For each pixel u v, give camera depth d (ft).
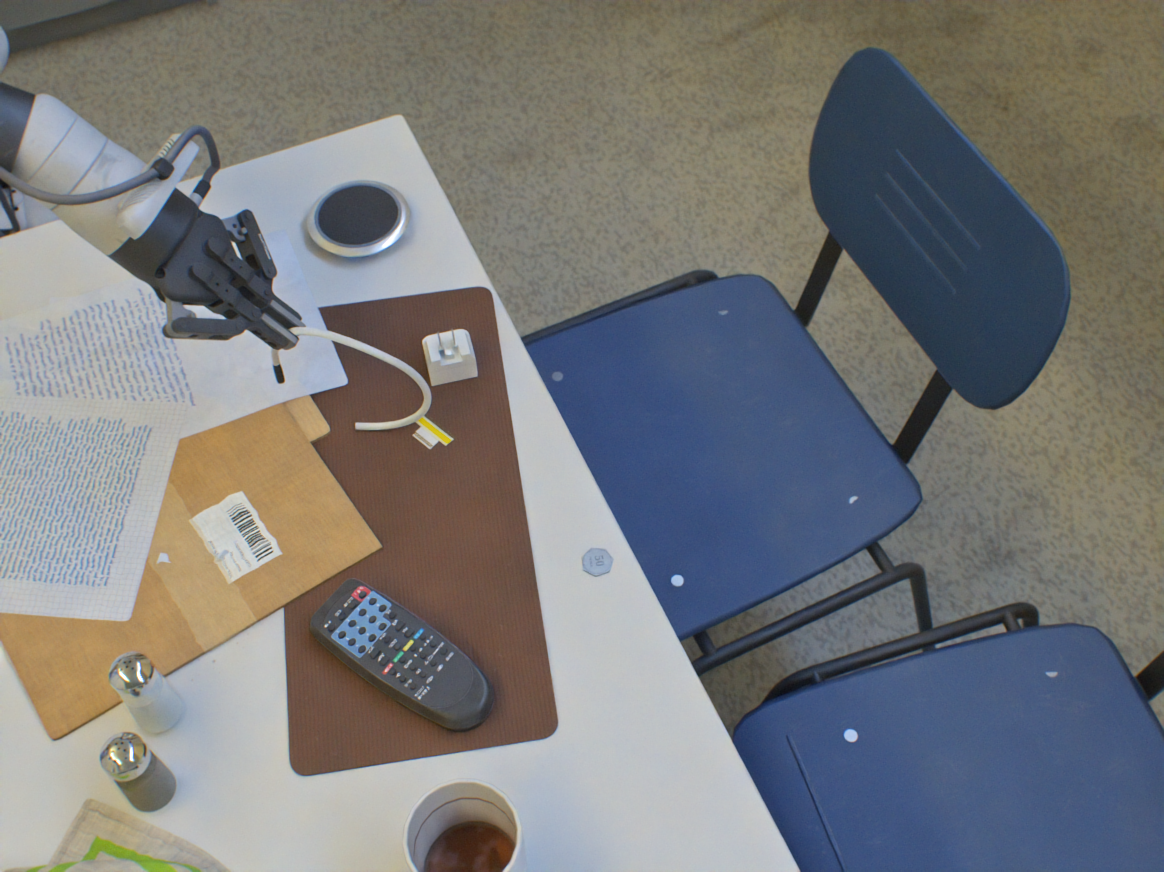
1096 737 4.409
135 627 3.641
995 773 4.351
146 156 7.987
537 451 3.949
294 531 3.789
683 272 7.439
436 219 4.450
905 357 7.100
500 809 3.155
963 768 4.361
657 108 8.141
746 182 7.799
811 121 8.061
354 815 3.369
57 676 3.570
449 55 8.425
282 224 4.448
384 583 3.711
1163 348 7.106
